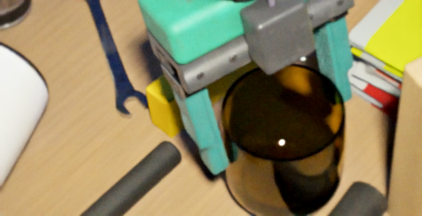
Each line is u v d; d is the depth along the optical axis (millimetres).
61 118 759
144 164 705
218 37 568
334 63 642
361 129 735
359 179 709
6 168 690
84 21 817
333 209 668
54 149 742
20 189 722
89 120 756
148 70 782
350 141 729
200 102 606
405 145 617
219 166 643
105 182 722
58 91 775
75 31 811
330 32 626
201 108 609
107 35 799
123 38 803
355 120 740
